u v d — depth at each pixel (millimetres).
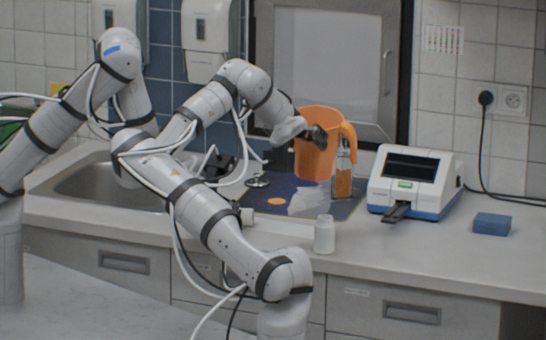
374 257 3574
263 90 3253
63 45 4363
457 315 3524
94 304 3472
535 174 3959
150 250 3776
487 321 3500
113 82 3216
